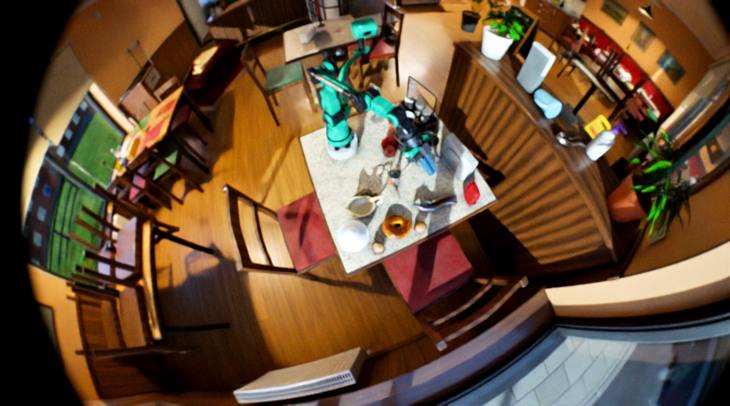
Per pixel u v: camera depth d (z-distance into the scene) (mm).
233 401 670
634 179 460
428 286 988
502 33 762
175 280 1274
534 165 795
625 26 1639
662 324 196
